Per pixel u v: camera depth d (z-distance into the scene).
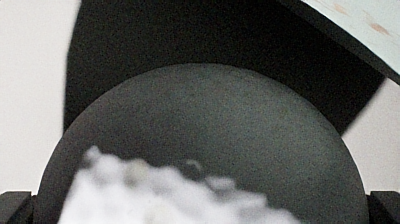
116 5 0.137
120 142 0.102
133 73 0.138
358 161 0.142
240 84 0.107
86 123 0.108
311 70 0.141
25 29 0.136
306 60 0.140
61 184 0.105
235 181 0.098
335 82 0.141
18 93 0.137
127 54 0.138
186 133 0.100
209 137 0.100
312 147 0.104
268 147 0.101
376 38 0.101
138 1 0.138
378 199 0.123
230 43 0.139
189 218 0.096
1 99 0.136
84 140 0.106
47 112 0.137
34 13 0.136
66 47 0.137
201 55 0.139
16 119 0.137
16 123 0.137
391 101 0.142
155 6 0.138
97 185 0.101
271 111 0.105
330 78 0.141
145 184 0.098
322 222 0.101
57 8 0.137
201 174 0.098
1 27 0.136
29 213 0.117
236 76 0.110
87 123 0.108
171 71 0.111
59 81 0.137
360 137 0.142
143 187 0.098
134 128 0.102
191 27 0.138
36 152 0.137
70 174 0.104
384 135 0.142
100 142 0.104
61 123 0.137
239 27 0.139
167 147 0.100
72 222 0.102
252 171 0.099
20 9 0.136
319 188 0.102
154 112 0.103
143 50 0.138
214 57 0.139
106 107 0.108
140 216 0.097
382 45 0.102
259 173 0.099
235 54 0.139
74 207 0.102
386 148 0.142
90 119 0.109
